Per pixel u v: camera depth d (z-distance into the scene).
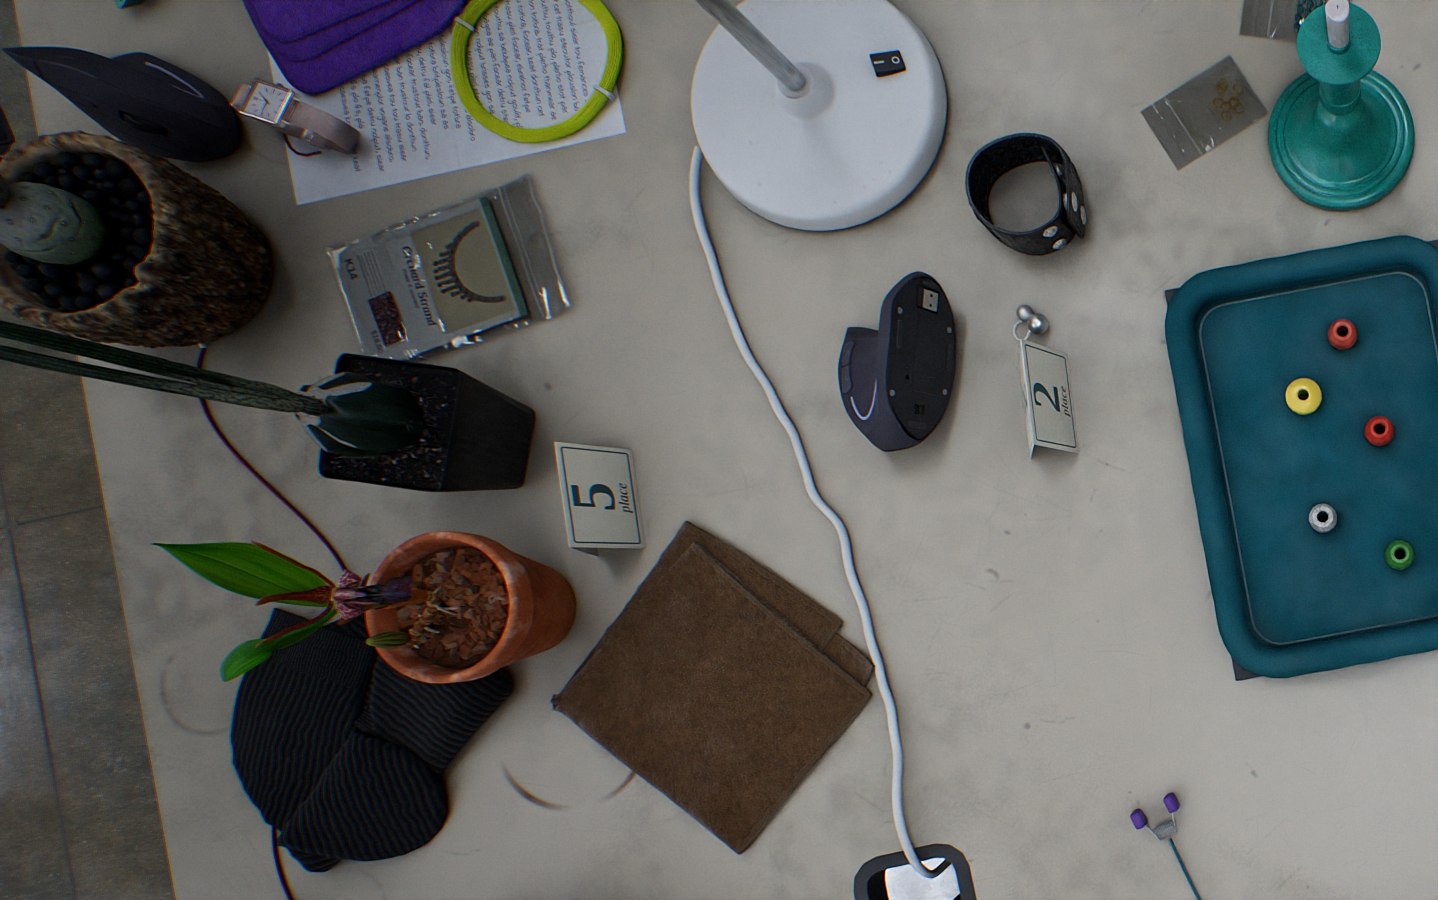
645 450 0.716
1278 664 0.685
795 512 0.714
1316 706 0.707
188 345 0.708
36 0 0.730
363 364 0.648
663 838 0.707
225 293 0.682
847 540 0.708
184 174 0.669
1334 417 0.706
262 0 0.712
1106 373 0.716
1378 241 0.697
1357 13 0.601
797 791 0.707
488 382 0.718
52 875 1.446
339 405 0.597
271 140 0.725
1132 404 0.715
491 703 0.698
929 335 0.683
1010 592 0.711
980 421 0.715
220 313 0.689
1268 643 0.701
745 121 0.699
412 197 0.723
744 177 0.701
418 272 0.715
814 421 0.716
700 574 0.704
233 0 0.729
